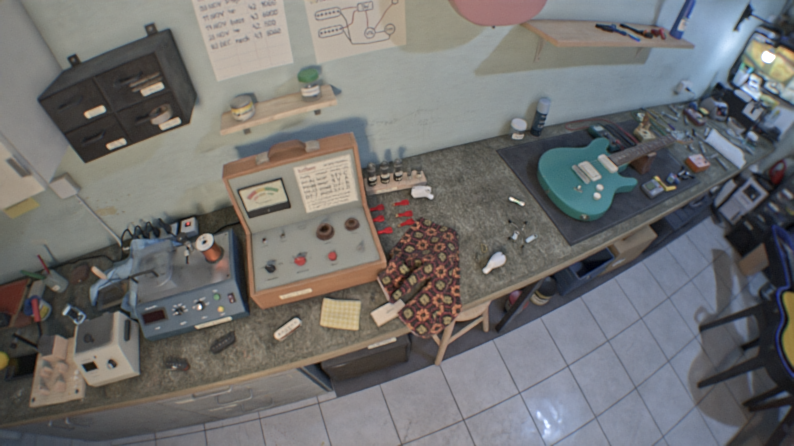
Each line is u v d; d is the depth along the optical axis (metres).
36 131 0.435
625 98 1.392
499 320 1.610
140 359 0.721
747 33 1.296
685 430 1.141
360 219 0.916
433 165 1.178
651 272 1.742
